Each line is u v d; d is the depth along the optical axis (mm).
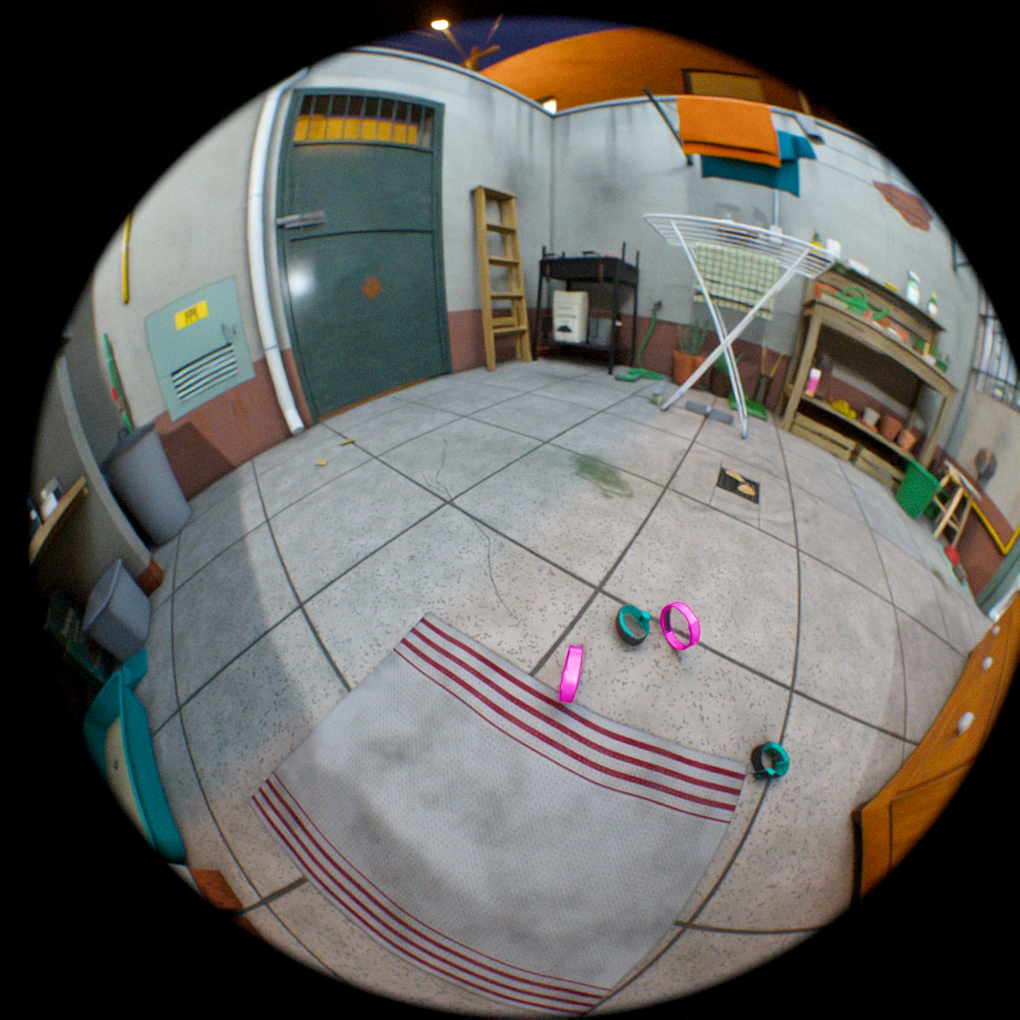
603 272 1356
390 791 229
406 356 1420
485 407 1183
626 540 582
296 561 514
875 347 610
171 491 516
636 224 1293
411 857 163
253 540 555
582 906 120
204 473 750
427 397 1346
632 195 1143
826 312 723
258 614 400
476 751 286
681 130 350
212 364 605
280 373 858
